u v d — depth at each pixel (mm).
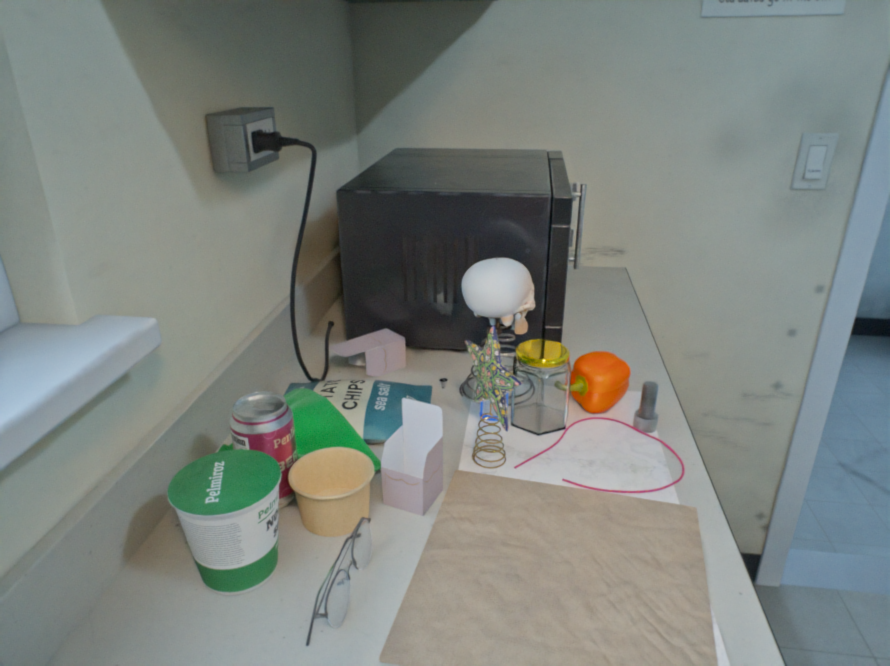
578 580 611
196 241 778
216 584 597
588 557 638
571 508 706
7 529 511
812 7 1239
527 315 1018
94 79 585
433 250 995
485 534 669
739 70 1303
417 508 701
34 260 559
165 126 701
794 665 1572
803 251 1430
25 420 444
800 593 1777
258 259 961
